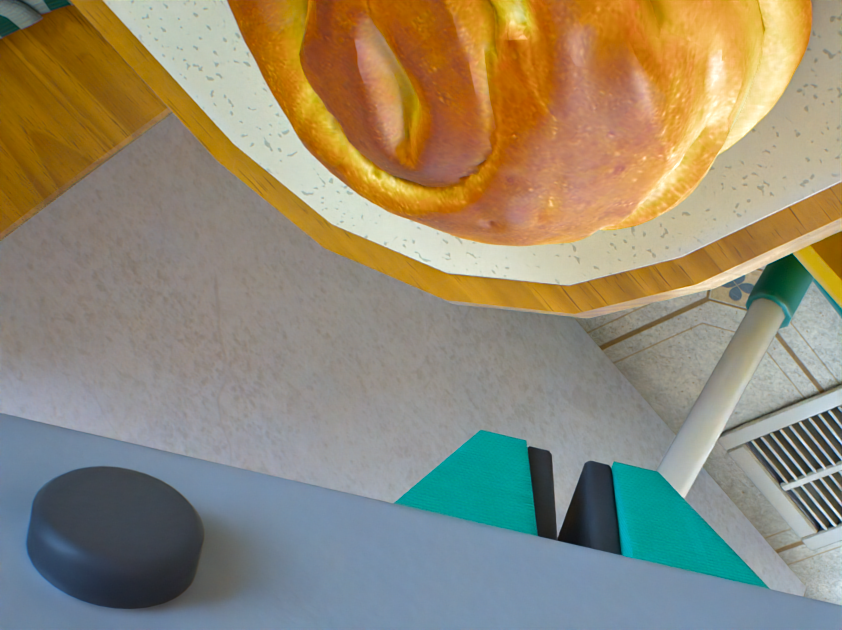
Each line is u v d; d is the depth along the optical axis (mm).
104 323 1080
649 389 1445
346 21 306
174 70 388
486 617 68
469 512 122
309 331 1205
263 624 64
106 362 1073
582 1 293
